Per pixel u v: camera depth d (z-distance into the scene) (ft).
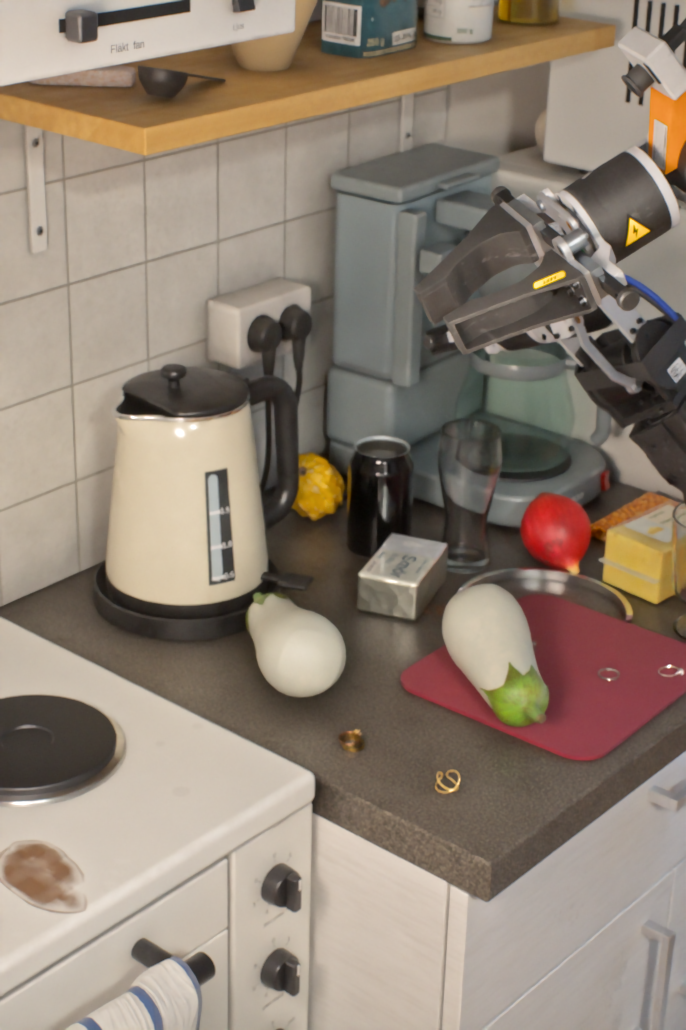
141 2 3.726
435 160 6.493
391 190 6.159
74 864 4.447
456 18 5.743
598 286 3.509
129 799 4.706
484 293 6.263
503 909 4.878
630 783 5.087
